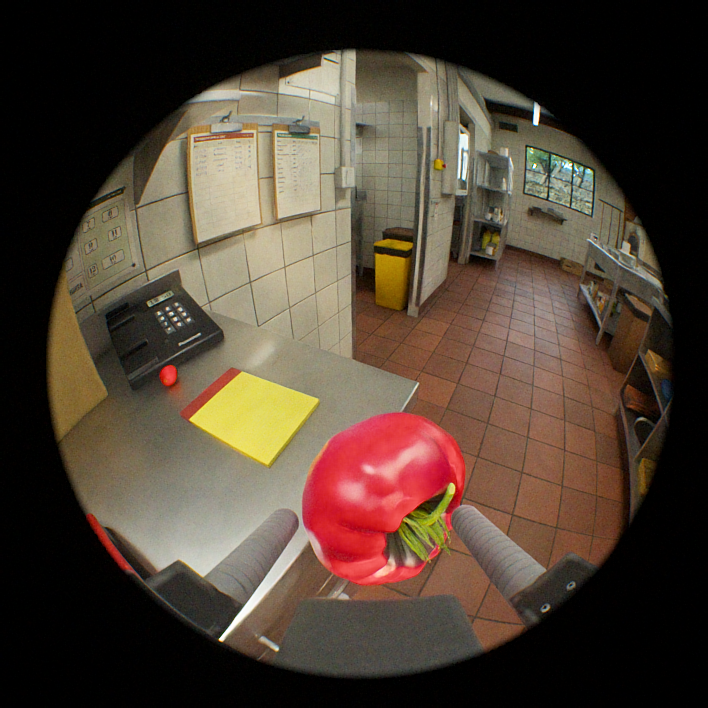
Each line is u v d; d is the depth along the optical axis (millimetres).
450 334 2246
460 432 1442
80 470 218
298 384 376
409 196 2567
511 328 2364
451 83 1480
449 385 1747
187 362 414
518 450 1321
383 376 391
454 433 1438
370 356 1991
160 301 467
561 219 4146
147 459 260
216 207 574
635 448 1004
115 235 386
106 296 422
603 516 896
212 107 250
